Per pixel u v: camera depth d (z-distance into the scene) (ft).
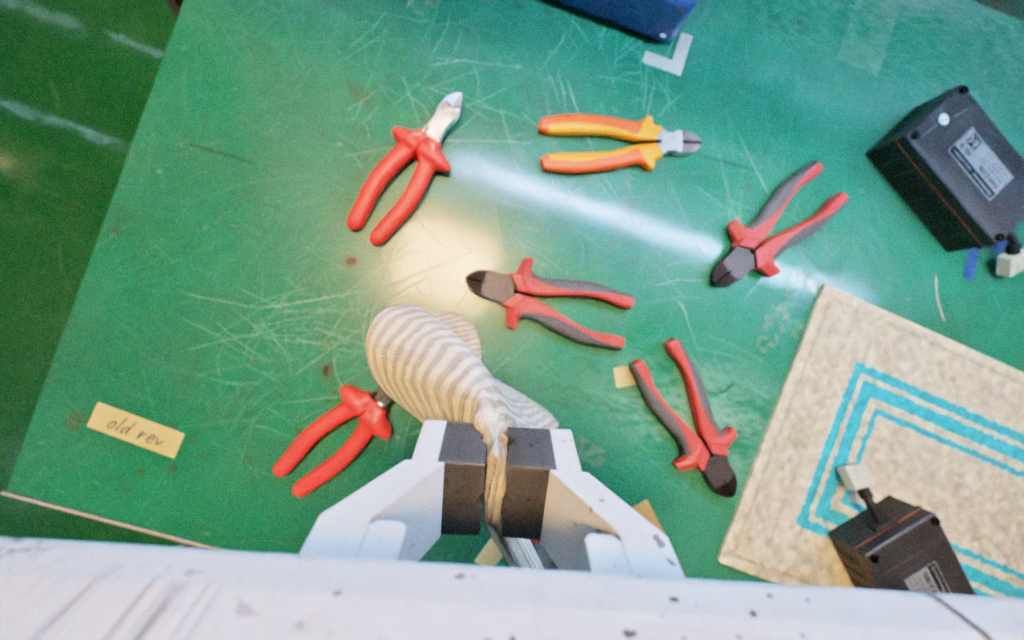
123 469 1.292
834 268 1.485
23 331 3.693
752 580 1.440
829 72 1.498
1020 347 1.536
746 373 1.453
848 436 1.461
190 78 1.329
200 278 1.320
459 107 1.328
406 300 1.368
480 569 0.180
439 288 1.377
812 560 1.441
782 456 1.441
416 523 0.271
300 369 1.338
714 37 1.467
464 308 1.382
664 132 1.405
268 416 1.328
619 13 1.363
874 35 1.515
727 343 1.449
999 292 1.533
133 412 1.297
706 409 1.380
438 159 1.308
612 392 1.415
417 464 0.279
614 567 0.214
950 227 1.450
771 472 1.437
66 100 3.757
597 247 1.420
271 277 1.336
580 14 1.432
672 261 1.440
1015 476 1.506
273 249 1.339
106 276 1.299
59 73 3.757
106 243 1.300
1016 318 1.537
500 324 1.390
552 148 1.415
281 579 0.166
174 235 1.316
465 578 0.174
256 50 1.346
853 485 1.376
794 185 1.422
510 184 1.402
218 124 1.333
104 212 3.763
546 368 1.399
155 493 1.297
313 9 1.363
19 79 3.730
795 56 1.489
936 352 1.493
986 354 1.524
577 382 1.406
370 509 0.235
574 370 1.406
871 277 1.495
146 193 1.312
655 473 1.421
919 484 1.477
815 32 1.497
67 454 1.280
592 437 1.407
